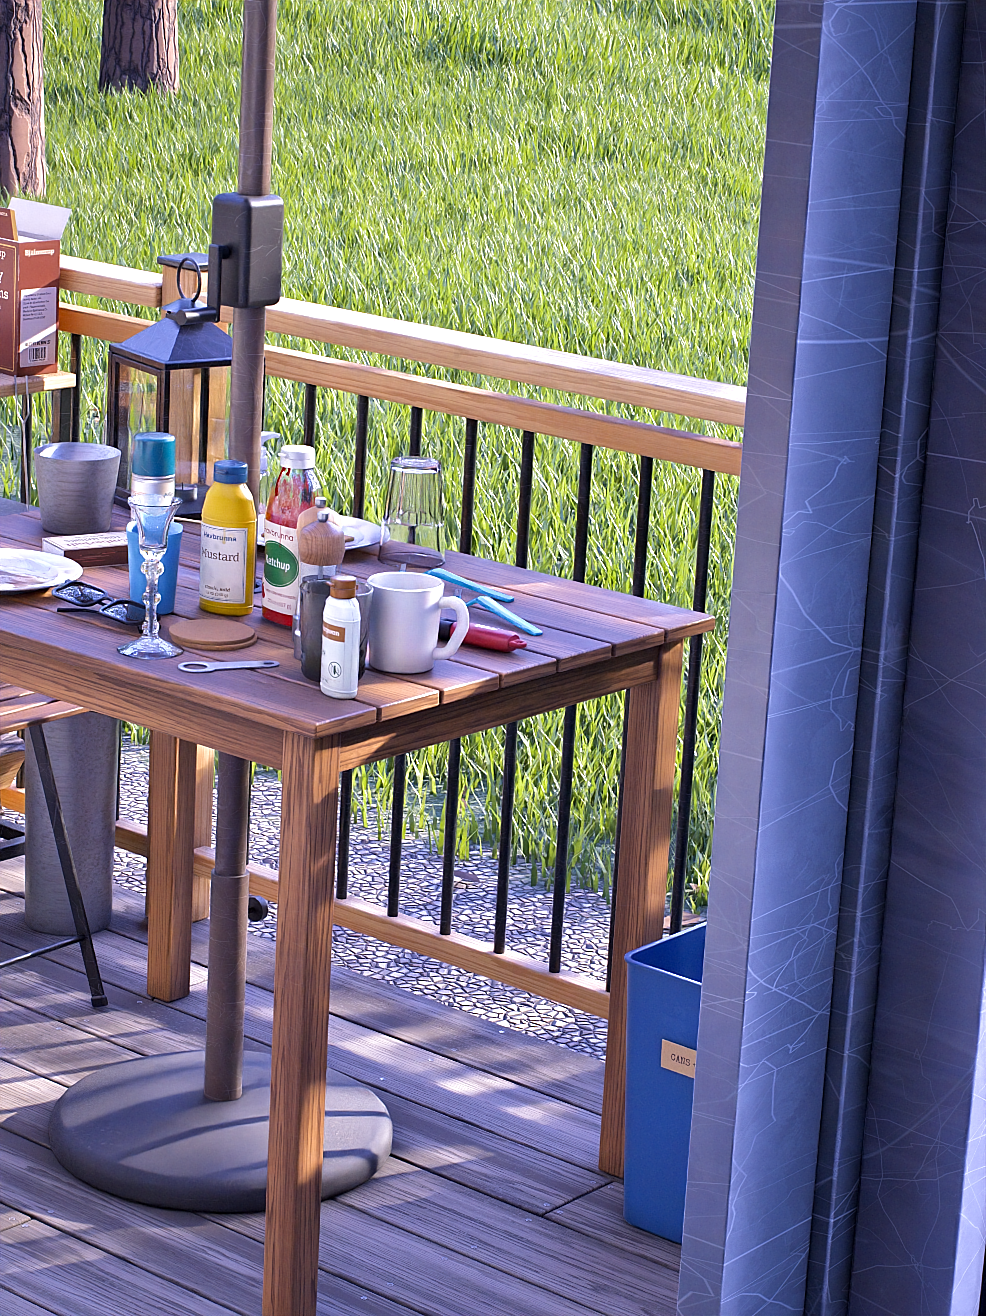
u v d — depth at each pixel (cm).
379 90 1832.6
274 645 360.4
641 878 389.4
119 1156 387.8
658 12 2706.3
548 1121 416.2
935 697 115.9
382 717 339.8
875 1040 120.2
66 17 2233.3
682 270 1284.1
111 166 1490.9
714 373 983.3
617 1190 396.9
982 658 114.4
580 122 1703.2
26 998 447.3
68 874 443.5
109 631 362.3
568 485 796.6
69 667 359.1
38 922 472.3
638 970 377.8
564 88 1869.9
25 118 1321.9
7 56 1311.2
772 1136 117.9
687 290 1134.1
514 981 437.7
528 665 358.1
